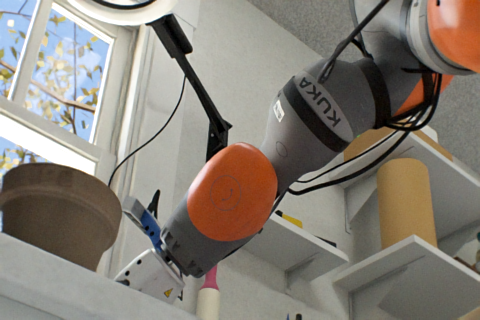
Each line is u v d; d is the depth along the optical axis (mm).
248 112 1956
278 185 1155
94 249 573
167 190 1602
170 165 1641
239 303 1637
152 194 1567
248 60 2058
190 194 1058
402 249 1739
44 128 1523
